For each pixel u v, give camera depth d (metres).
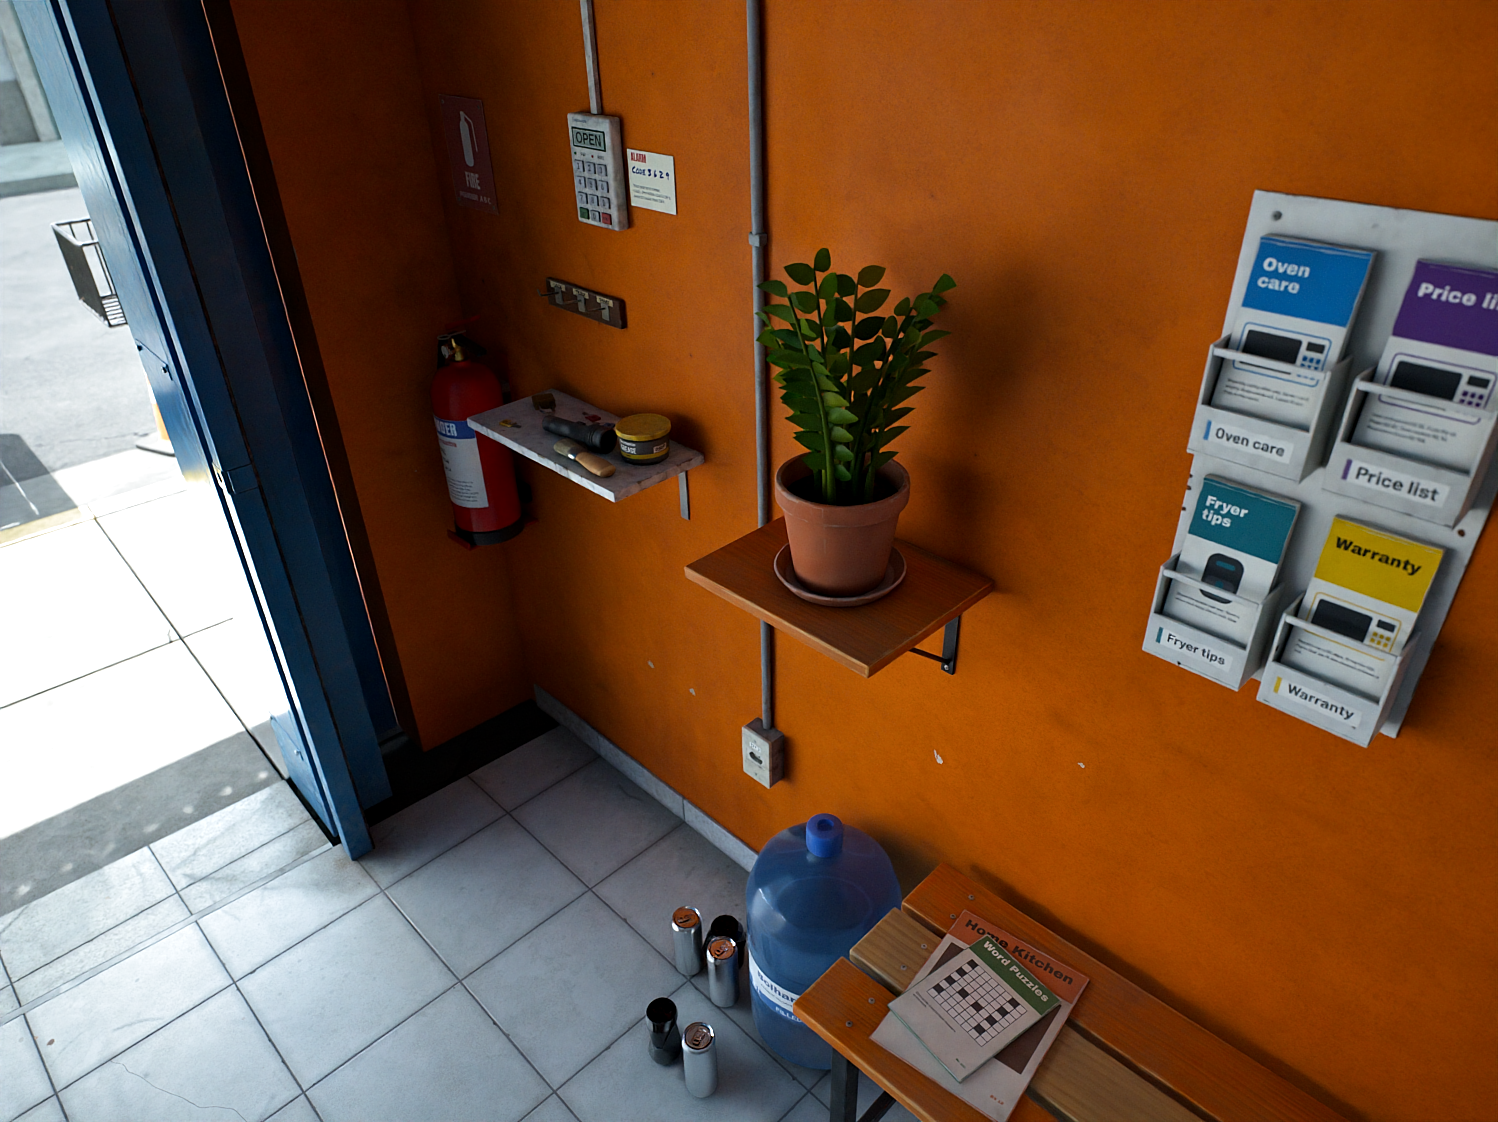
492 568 2.499
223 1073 1.855
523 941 2.081
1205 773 1.264
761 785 2.051
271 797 2.455
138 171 1.511
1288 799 1.194
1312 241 0.943
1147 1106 1.301
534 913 2.140
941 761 1.619
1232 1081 1.325
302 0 1.762
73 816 2.420
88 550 3.502
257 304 2.038
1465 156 0.840
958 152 1.176
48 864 2.294
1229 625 1.113
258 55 1.749
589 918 2.125
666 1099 1.790
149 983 2.021
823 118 1.296
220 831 2.365
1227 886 1.308
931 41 1.146
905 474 1.323
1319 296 0.937
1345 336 0.935
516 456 2.261
